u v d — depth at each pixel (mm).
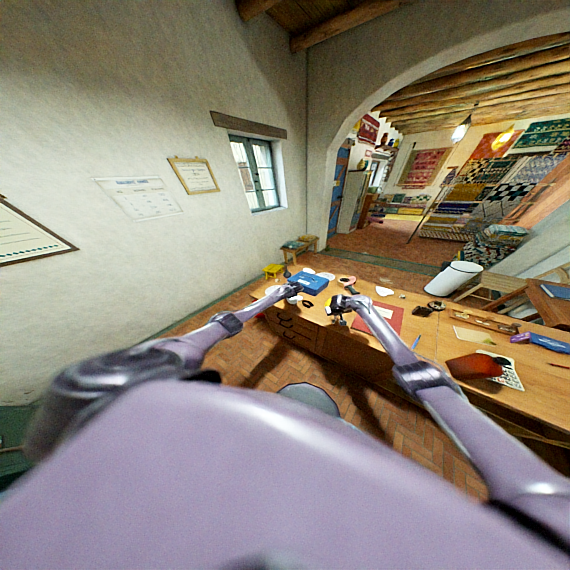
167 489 68
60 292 1092
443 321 798
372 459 74
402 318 795
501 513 114
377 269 2799
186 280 1760
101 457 77
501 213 2783
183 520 61
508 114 3576
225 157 1470
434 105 2853
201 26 1008
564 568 54
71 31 733
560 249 1691
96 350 1422
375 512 61
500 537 57
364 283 1100
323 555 55
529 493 130
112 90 881
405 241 3878
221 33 1087
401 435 1023
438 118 3509
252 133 1559
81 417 115
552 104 3032
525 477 138
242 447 78
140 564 55
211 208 1594
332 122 1858
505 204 2685
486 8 1063
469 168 4690
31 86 724
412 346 684
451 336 724
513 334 704
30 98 734
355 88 1589
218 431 83
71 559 56
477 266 1762
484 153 4556
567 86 2445
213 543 57
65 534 60
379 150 4156
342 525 59
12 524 62
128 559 55
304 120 1937
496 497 141
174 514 63
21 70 694
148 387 104
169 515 62
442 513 61
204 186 1444
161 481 70
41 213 895
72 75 781
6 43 652
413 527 58
